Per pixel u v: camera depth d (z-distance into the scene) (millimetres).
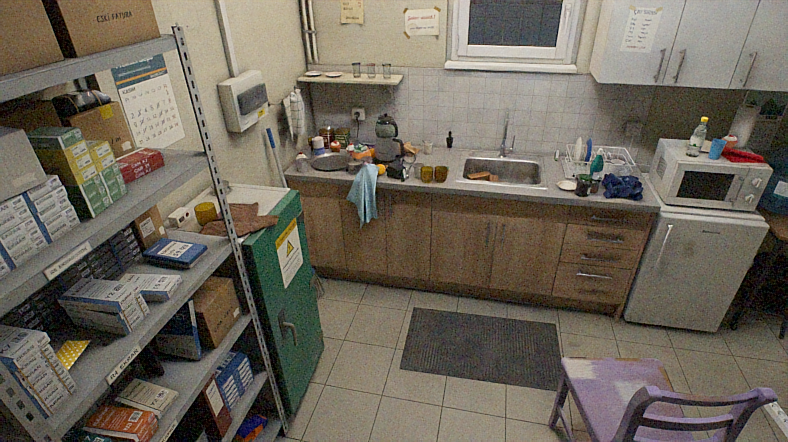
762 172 2174
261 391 2079
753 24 1988
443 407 2264
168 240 1485
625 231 2422
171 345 1497
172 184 1208
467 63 2672
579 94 2607
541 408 2245
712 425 1359
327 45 2800
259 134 2401
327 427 2178
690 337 2632
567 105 2656
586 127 2699
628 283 2594
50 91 1234
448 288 3008
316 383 2408
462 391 2345
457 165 2745
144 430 1219
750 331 2660
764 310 2594
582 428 2143
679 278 2467
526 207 2481
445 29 2593
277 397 2035
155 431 1262
